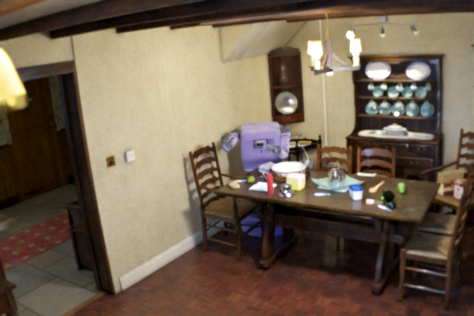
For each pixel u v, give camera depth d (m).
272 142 4.516
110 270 3.762
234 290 3.748
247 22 4.355
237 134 4.591
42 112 6.807
